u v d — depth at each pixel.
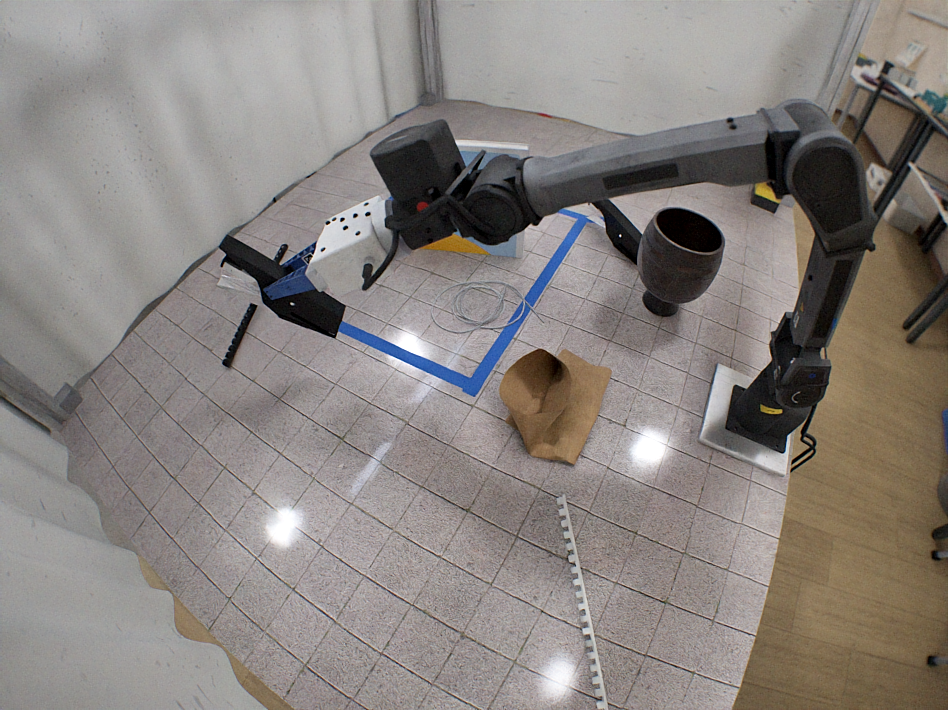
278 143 0.847
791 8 0.602
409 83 1.124
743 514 0.463
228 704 0.295
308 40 0.760
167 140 0.589
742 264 0.739
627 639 0.388
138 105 0.509
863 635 0.899
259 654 0.372
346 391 0.584
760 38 0.688
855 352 1.579
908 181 2.432
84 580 0.273
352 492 0.496
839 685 0.823
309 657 0.376
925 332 1.652
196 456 0.519
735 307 0.671
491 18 0.955
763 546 0.435
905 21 2.408
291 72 0.757
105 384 0.593
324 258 0.390
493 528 0.471
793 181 0.239
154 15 0.449
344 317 0.667
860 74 2.598
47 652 0.158
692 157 0.270
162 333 0.660
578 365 0.591
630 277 0.711
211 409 0.565
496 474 0.511
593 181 0.315
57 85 0.370
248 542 0.452
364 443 0.536
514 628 0.402
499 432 0.544
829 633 0.928
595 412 0.536
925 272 1.968
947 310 1.760
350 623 0.403
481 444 0.535
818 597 1.003
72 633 0.205
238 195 0.795
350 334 0.645
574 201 0.335
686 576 0.425
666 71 0.873
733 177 0.270
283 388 0.587
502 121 1.107
